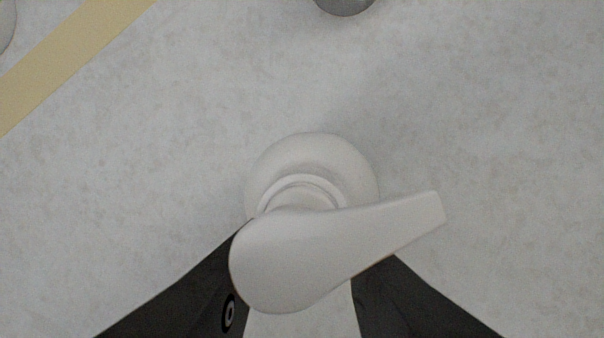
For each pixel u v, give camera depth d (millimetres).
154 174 263
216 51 254
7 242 275
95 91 263
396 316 80
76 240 270
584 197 241
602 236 241
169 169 262
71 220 270
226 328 92
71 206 269
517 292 248
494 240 247
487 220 246
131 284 269
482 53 241
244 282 79
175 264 265
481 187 246
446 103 244
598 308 244
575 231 242
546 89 239
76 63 263
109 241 268
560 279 245
